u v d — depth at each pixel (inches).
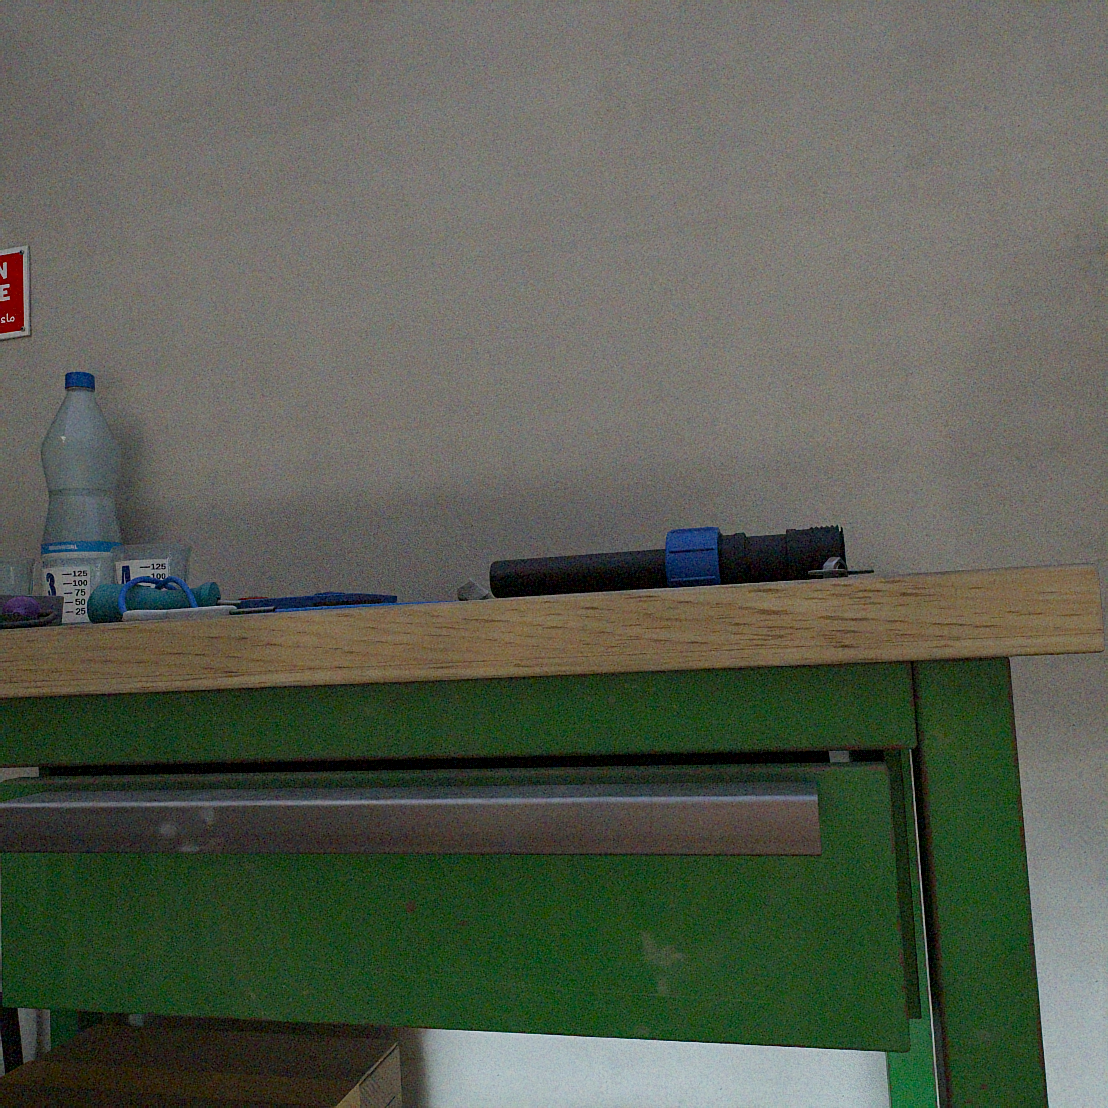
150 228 49.43
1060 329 38.69
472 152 45.33
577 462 43.24
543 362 43.89
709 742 17.92
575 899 17.65
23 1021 48.57
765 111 42.08
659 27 43.46
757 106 42.18
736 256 42.03
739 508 41.38
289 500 46.62
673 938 17.18
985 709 16.81
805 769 16.82
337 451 46.14
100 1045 40.59
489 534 44.05
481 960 18.01
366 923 18.61
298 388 46.84
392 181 46.25
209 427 47.92
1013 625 15.69
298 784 19.12
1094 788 37.46
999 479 38.93
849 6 41.46
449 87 45.81
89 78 50.88
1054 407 38.58
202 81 49.17
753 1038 16.75
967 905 16.70
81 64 51.06
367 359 46.04
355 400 46.07
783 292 41.45
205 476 47.82
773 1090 39.69
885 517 39.91
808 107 41.64
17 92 51.97
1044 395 38.70
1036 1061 16.30
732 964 16.91
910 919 17.64
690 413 42.12
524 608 17.71
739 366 41.72
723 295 42.07
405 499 45.15
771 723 17.67
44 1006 20.24
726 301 42.02
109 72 50.59
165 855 19.75
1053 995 37.39
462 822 16.86
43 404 50.41
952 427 39.47
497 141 45.05
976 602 15.84
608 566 31.88
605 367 43.17
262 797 18.21
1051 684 38.03
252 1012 19.08
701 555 30.59
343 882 18.77
